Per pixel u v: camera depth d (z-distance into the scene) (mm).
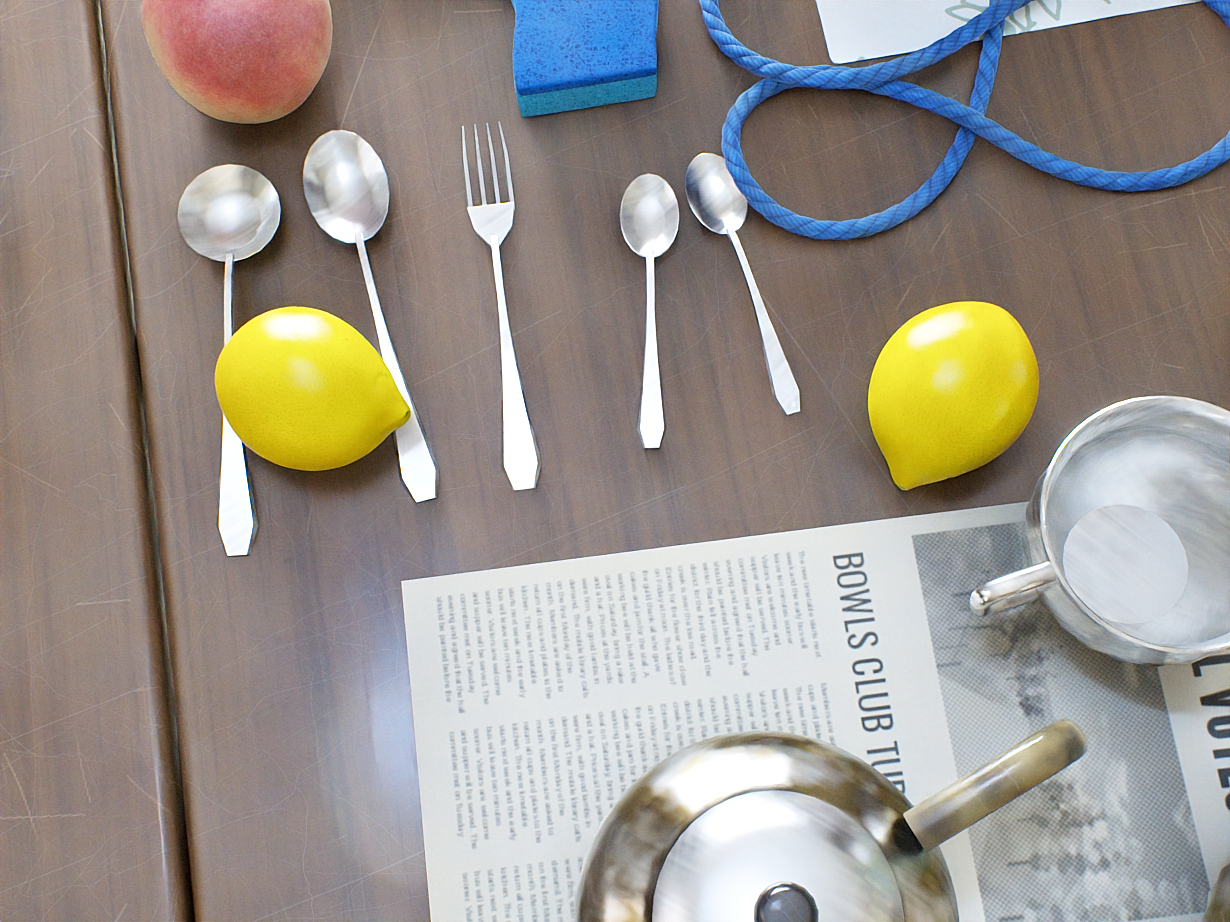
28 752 682
